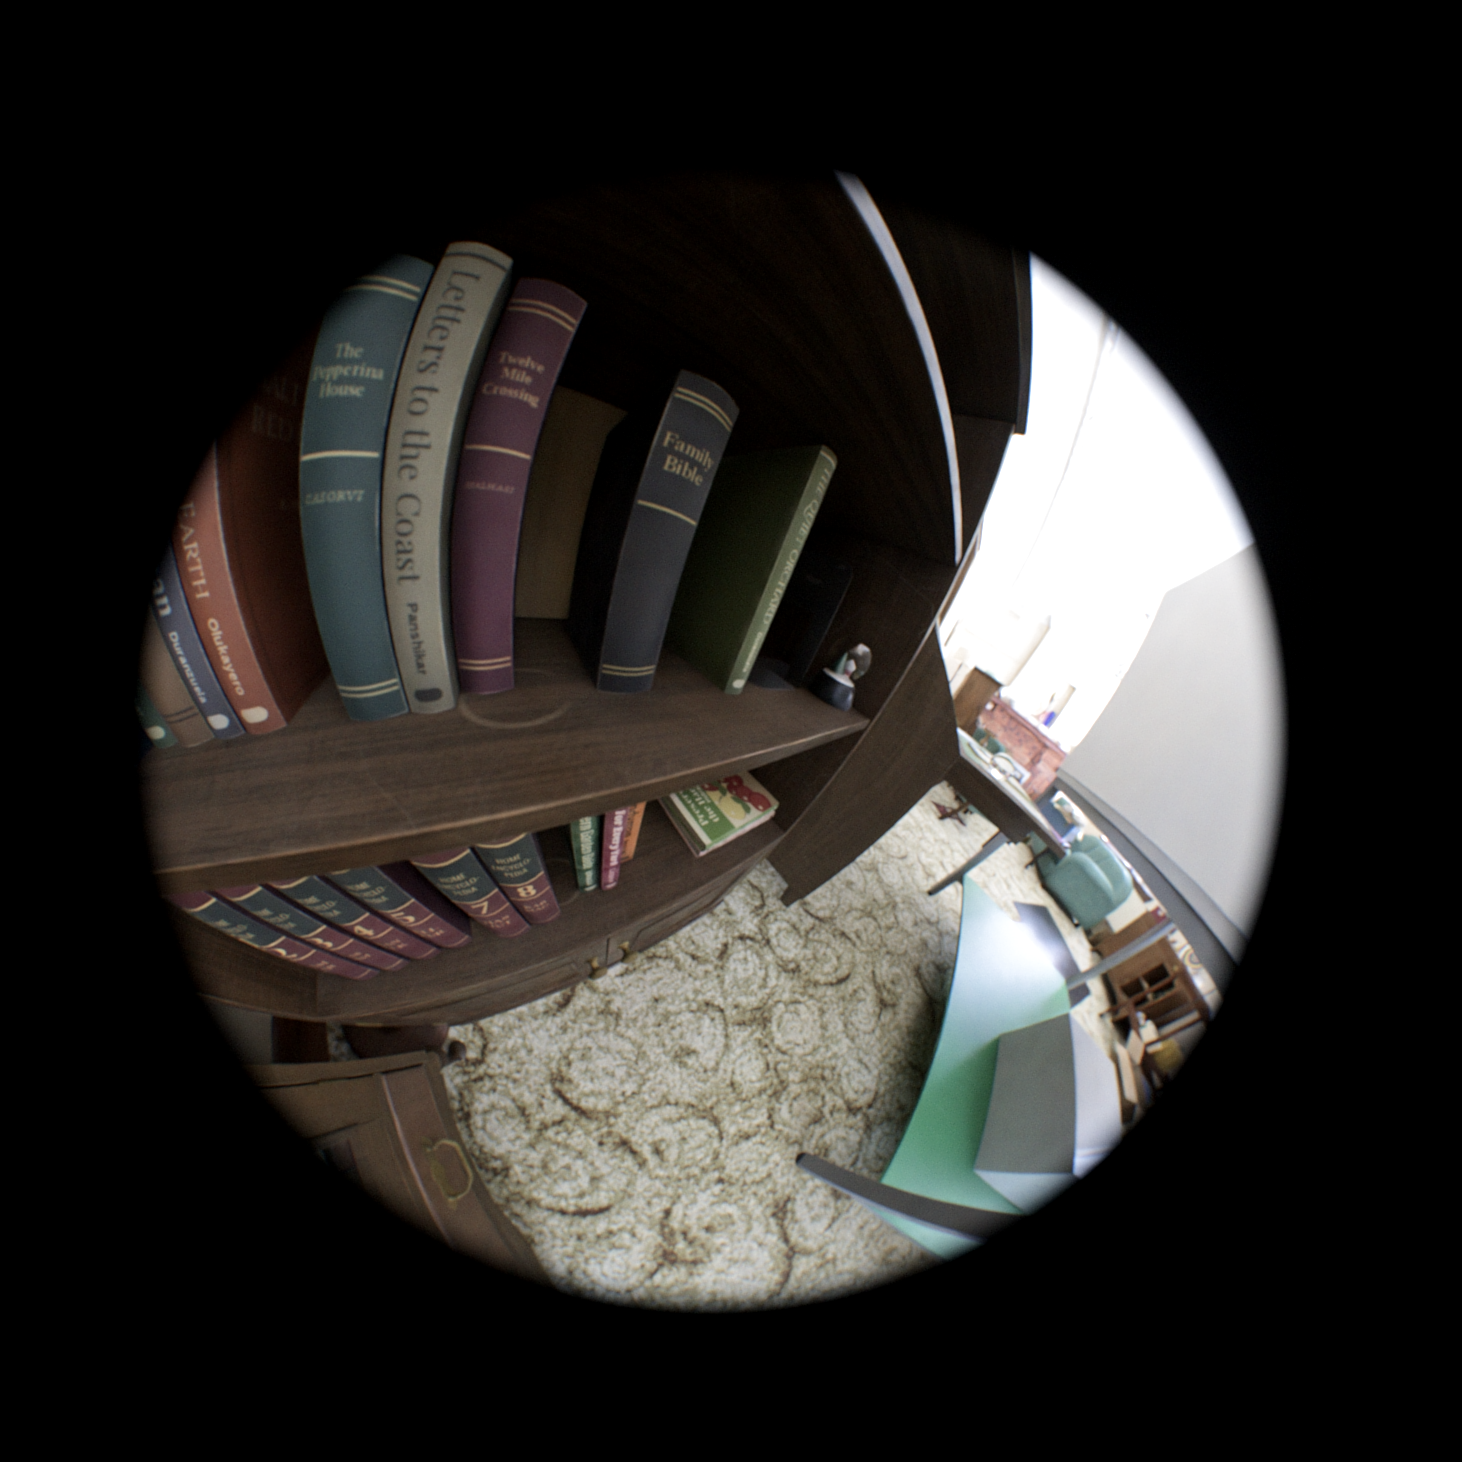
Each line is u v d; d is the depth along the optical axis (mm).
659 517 106
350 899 65
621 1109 228
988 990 386
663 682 199
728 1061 371
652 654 163
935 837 1455
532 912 194
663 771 120
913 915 871
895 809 518
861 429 98
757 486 158
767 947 667
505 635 109
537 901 185
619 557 115
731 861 391
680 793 420
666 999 477
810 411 100
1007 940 558
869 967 648
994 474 130
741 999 517
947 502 120
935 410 54
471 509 64
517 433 53
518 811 77
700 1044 398
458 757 81
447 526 62
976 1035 272
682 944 615
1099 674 1518
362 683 59
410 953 112
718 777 149
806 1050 409
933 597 240
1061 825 1249
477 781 77
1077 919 853
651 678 178
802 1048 413
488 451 52
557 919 237
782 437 143
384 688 68
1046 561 1309
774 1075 348
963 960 489
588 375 90
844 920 803
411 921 104
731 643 207
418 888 115
